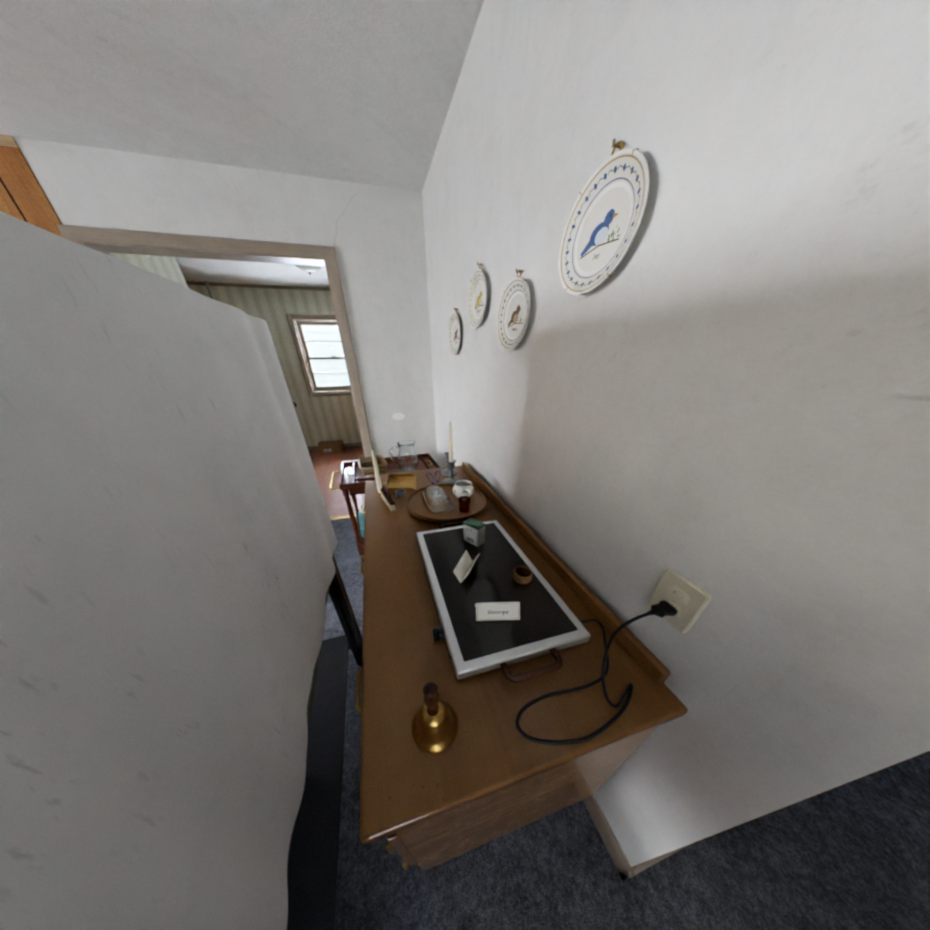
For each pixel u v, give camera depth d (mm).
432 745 403
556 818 820
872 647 272
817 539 296
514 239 737
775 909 681
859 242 242
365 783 376
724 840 779
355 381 1840
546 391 712
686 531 427
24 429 151
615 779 700
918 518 237
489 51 708
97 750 162
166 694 206
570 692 476
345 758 949
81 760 153
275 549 442
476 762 394
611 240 459
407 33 764
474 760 396
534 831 797
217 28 748
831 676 302
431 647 553
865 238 239
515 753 403
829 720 309
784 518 318
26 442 151
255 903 254
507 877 727
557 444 704
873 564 263
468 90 840
